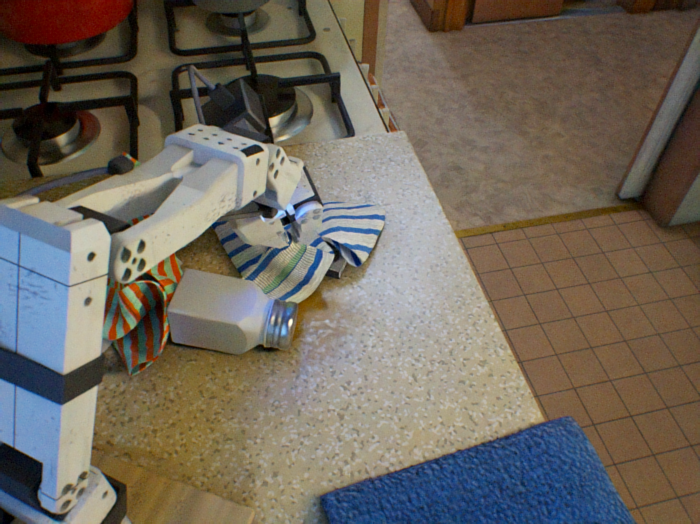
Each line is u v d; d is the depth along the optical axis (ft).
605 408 4.805
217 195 1.075
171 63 2.829
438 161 6.786
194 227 1.019
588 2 9.440
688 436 4.658
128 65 2.811
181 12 3.157
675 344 5.222
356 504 1.338
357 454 1.450
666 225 6.165
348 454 1.450
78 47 2.887
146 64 2.819
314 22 3.112
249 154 1.127
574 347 5.182
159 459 1.431
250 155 1.128
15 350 0.843
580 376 4.995
